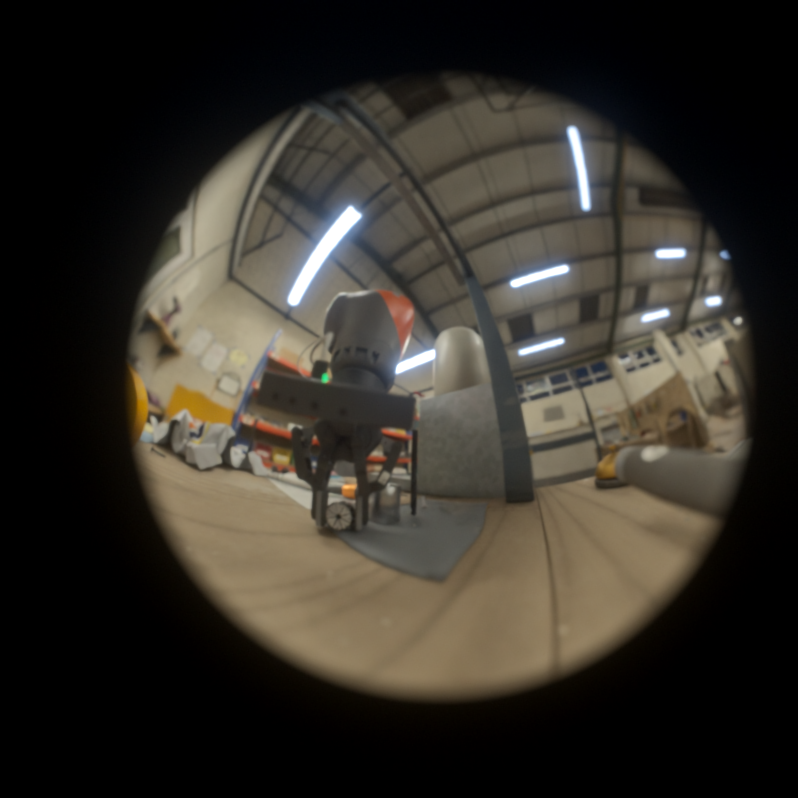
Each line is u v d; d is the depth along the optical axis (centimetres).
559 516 11.4
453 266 54.7
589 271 305.2
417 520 16.1
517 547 8.1
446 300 494.9
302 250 152.0
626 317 358.9
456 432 36.9
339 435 14.3
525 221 259.7
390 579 5.1
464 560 7.5
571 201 167.0
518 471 22.6
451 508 21.4
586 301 386.6
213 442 9.9
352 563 5.9
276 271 118.4
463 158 121.4
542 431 541.4
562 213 206.0
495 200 219.3
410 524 14.6
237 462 13.8
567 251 286.9
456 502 25.0
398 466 266.6
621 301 325.6
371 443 15.5
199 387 42.7
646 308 284.3
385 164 17.8
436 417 41.7
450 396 42.1
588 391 488.6
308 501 14.9
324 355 10.1
